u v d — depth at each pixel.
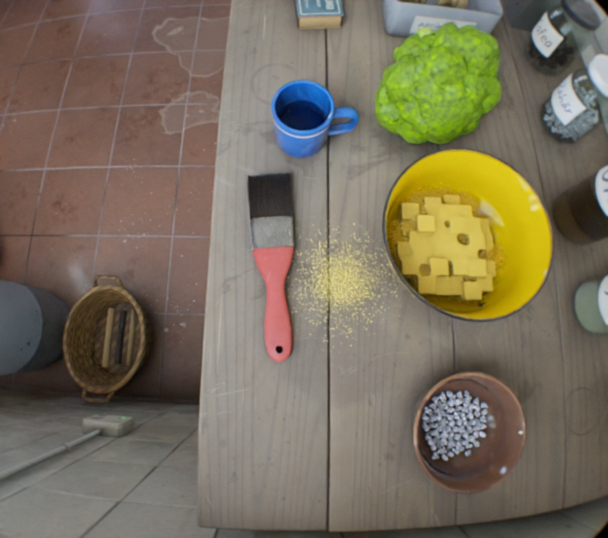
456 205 0.385
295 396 0.378
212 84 1.463
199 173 1.377
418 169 0.363
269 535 0.389
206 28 1.529
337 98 0.454
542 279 0.328
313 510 0.354
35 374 1.210
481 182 0.384
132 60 1.490
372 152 0.438
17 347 0.916
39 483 0.469
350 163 0.435
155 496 0.477
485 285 0.368
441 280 0.371
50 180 1.366
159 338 1.246
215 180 0.429
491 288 0.368
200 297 1.278
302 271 0.406
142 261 1.302
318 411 0.375
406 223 0.387
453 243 0.377
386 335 0.392
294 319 0.395
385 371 0.384
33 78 1.474
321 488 0.359
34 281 1.281
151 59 1.491
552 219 0.424
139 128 1.417
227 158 0.434
